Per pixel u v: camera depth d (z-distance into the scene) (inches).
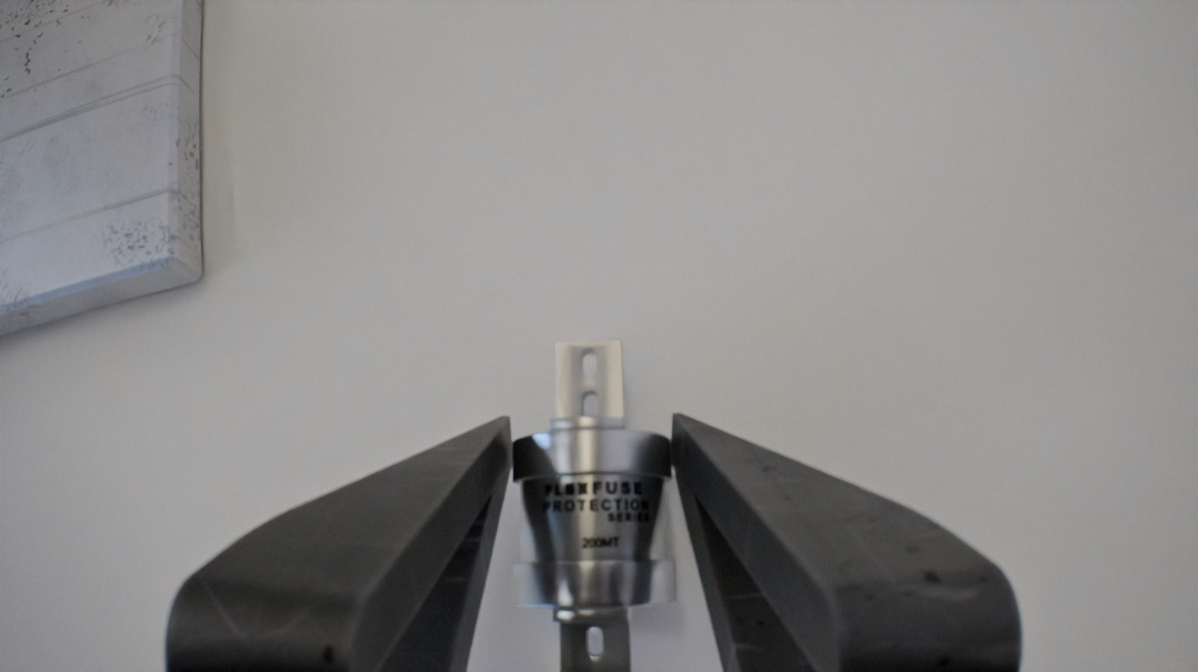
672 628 5.83
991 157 6.71
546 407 6.34
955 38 7.07
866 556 3.08
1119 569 5.69
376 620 2.94
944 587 2.80
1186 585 5.59
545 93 7.13
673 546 5.99
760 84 7.03
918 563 2.97
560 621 4.87
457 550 4.74
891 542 3.19
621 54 7.20
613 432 5.13
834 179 6.73
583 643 5.22
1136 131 6.71
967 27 7.10
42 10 7.26
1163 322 6.20
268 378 6.55
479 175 6.94
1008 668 2.71
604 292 6.58
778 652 4.18
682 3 7.32
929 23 7.13
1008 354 6.23
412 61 7.32
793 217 6.66
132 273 6.35
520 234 6.76
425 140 7.07
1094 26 7.05
